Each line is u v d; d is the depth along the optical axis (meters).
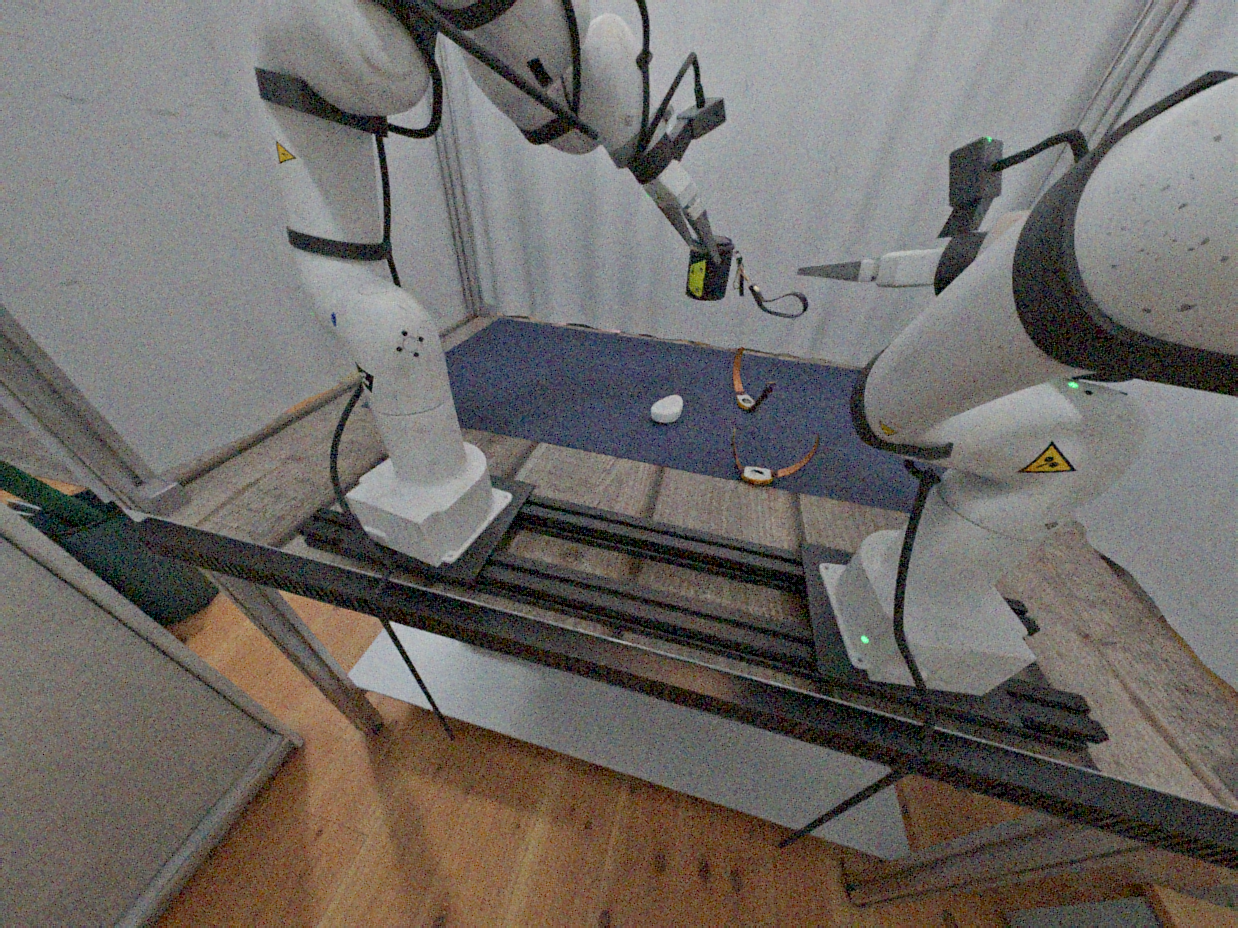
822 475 0.717
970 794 1.121
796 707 0.412
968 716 0.399
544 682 1.062
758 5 0.784
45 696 0.650
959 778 0.393
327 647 1.336
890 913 0.934
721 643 0.429
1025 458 0.273
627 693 1.052
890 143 0.854
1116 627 0.506
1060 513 0.286
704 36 0.824
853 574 0.421
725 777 0.923
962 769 0.380
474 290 1.221
